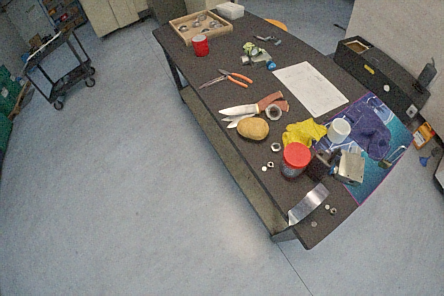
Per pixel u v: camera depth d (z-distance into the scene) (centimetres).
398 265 92.9
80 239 124.3
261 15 287.3
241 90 76.3
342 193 52.3
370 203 122.6
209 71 84.4
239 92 75.8
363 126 61.7
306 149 50.3
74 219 133.6
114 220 133.1
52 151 176.7
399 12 108.0
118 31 327.9
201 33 101.0
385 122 63.4
